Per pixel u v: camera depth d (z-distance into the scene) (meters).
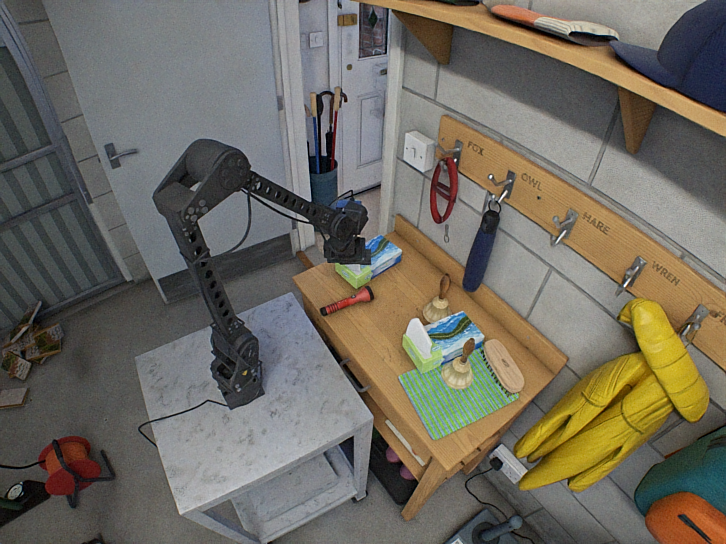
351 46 2.166
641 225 0.618
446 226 1.041
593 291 0.766
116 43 1.214
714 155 0.459
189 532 1.302
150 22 1.235
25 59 1.270
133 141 1.500
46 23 1.209
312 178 2.342
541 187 0.764
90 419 1.608
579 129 0.652
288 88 1.772
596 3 0.510
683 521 0.468
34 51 1.238
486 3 0.570
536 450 0.923
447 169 0.943
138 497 1.377
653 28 0.457
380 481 1.482
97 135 1.393
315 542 1.320
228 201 1.955
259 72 1.610
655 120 0.520
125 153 1.455
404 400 0.891
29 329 1.851
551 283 0.862
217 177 0.516
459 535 1.274
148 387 0.852
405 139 1.045
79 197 1.788
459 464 1.096
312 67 2.113
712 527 0.435
